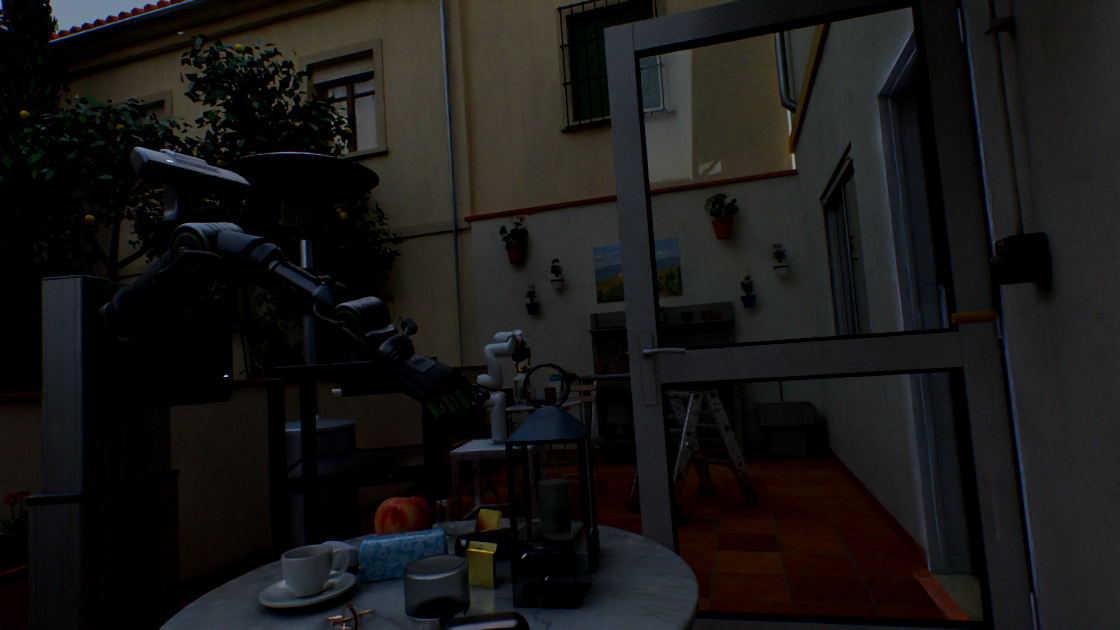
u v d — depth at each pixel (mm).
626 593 718
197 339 1183
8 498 2128
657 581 749
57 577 1089
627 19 6934
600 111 6967
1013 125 1509
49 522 1098
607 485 4849
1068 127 1273
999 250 1470
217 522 3128
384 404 4674
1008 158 1458
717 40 1943
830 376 1794
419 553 832
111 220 5626
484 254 6859
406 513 934
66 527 1095
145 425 1264
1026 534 3010
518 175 7116
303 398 2696
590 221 6520
